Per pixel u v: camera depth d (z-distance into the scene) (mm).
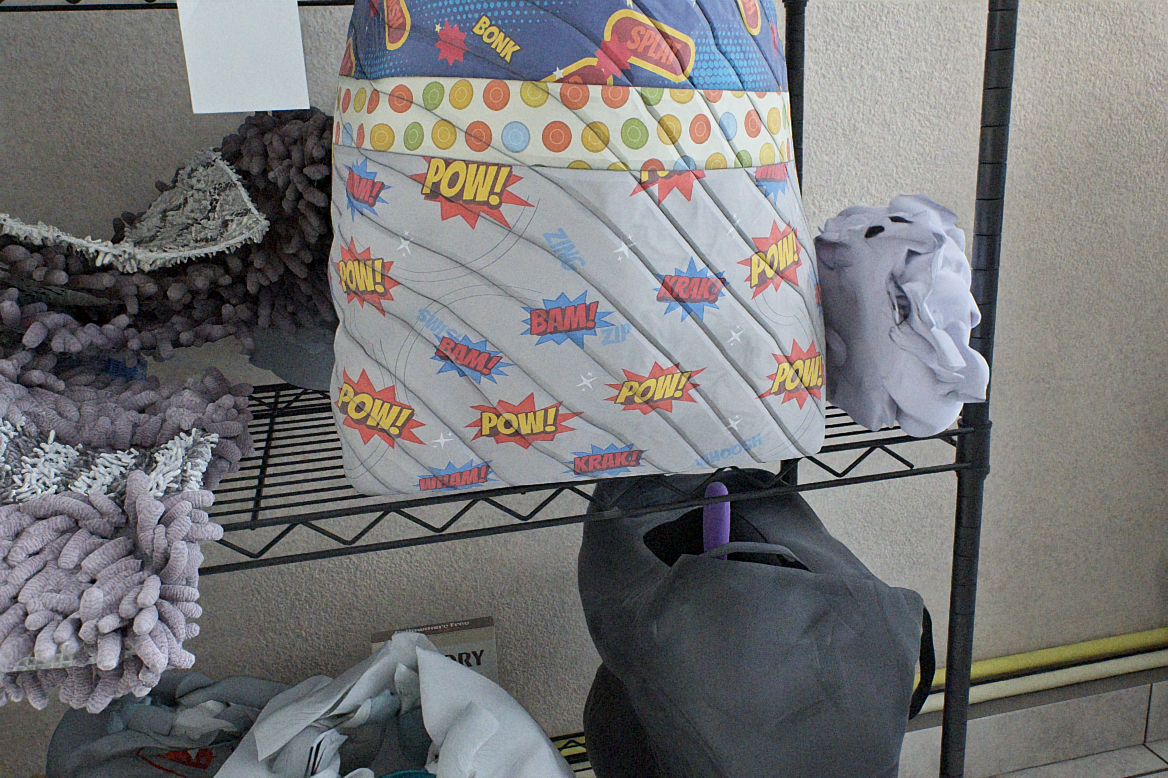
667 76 572
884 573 1297
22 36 910
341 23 971
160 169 966
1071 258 1241
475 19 559
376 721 853
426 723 814
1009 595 1356
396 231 607
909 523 1286
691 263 612
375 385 643
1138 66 1193
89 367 842
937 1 1112
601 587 915
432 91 586
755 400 665
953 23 1123
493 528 689
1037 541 1343
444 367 633
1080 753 1375
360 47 631
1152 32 1186
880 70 1117
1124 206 1239
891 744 799
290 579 1105
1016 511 1322
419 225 600
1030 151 1188
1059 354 1273
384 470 657
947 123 1153
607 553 947
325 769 772
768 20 639
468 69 572
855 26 1096
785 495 1072
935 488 1281
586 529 966
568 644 1211
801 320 684
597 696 1076
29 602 558
